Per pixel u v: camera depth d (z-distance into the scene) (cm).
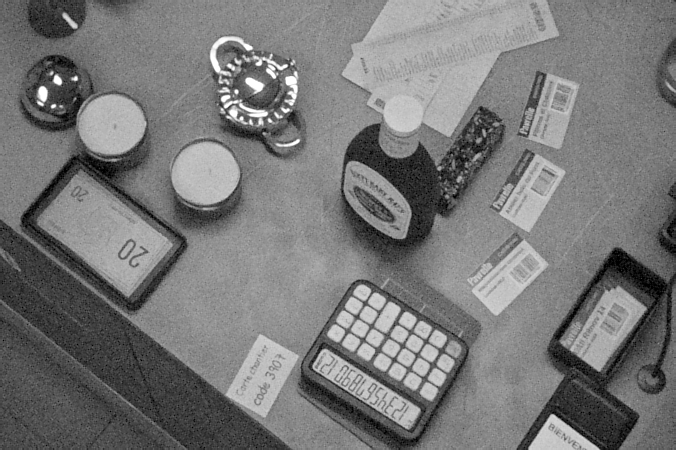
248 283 165.2
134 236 166.4
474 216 168.2
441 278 165.6
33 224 166.9
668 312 164.0
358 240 167.1
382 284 164.9
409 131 145.5
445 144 171.2
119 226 166.8
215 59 172.2
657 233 167.7
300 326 163.6
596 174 170.1
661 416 160.6
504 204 168.6
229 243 166.8
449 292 165.1
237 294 164.8
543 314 164.3
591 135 171.7
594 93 173.6
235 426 183.1
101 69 174.0
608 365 162.0
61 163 169.9
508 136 171.6
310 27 176.1
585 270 166.1
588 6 177.5
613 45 175.7
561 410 140.7
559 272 166.0
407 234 161.9
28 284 205.1
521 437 159.6
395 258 166.4
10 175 169.4
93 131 166.8
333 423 159.9
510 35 175.8
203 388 164.4
